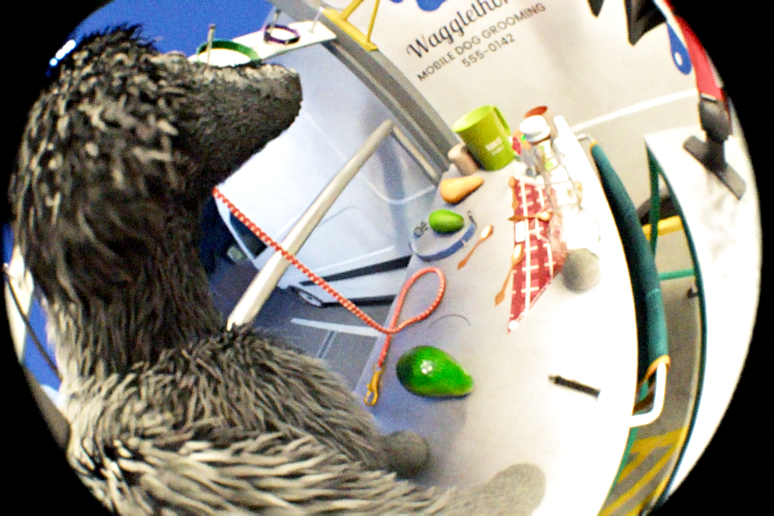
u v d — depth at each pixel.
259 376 0.077
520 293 0.316
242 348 0.087
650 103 0.329
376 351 0.458
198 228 0.096
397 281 2.124
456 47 0.625
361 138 1.124
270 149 1.490
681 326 0.325
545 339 0.242
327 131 1.180
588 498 0.061
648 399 0.141
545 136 0.151
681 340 0.299
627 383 0.123
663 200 0.541
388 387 0.372
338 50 0.558
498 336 0.299
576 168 0.359
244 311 0.345
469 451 0.206
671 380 0.259
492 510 0.059
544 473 0.125
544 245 0.332
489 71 0.641
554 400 0.182
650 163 0.267
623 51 0.273
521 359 0.250
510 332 0.289
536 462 0.142
